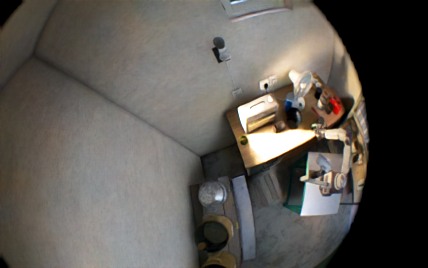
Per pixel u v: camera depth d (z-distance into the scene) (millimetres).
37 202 270
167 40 528
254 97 938
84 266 279
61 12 205
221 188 958
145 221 707
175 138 1450
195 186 1327
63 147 468
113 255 428
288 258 561
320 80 439
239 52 577
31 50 263
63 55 441
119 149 777
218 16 388
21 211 183
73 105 574
